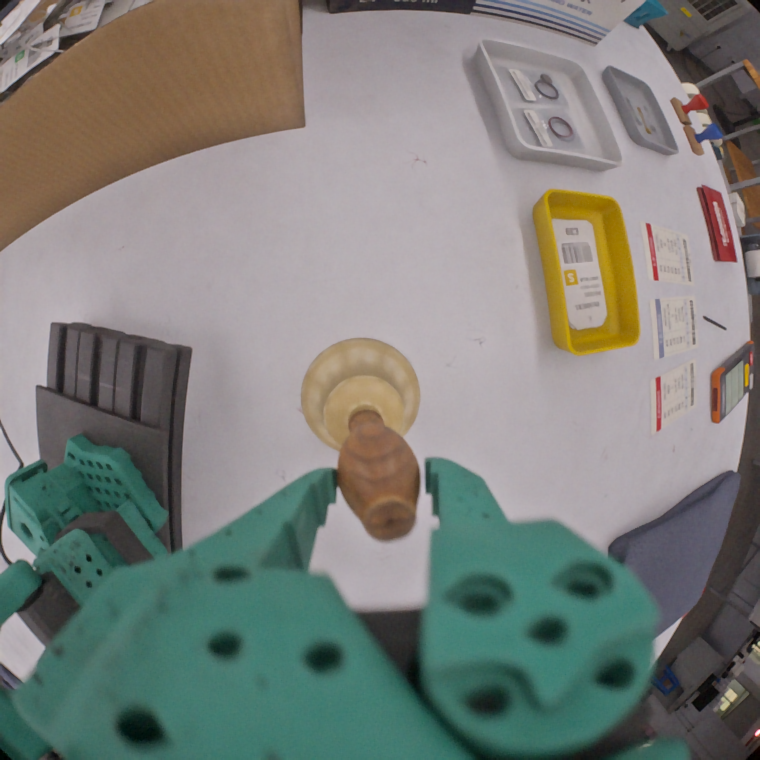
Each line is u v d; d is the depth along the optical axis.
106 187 0.182
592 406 0.249
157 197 0.191
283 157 0.199
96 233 0.188
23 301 0.183
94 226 0.187
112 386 0.170
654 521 0.274
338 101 0.195
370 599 0.254
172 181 0.191
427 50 0.191
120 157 0.155
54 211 0.172
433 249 0.219
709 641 2.047
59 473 0.140
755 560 1.766
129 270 0.197
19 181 0.105
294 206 0.205
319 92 0.192
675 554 0.251
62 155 0.115
